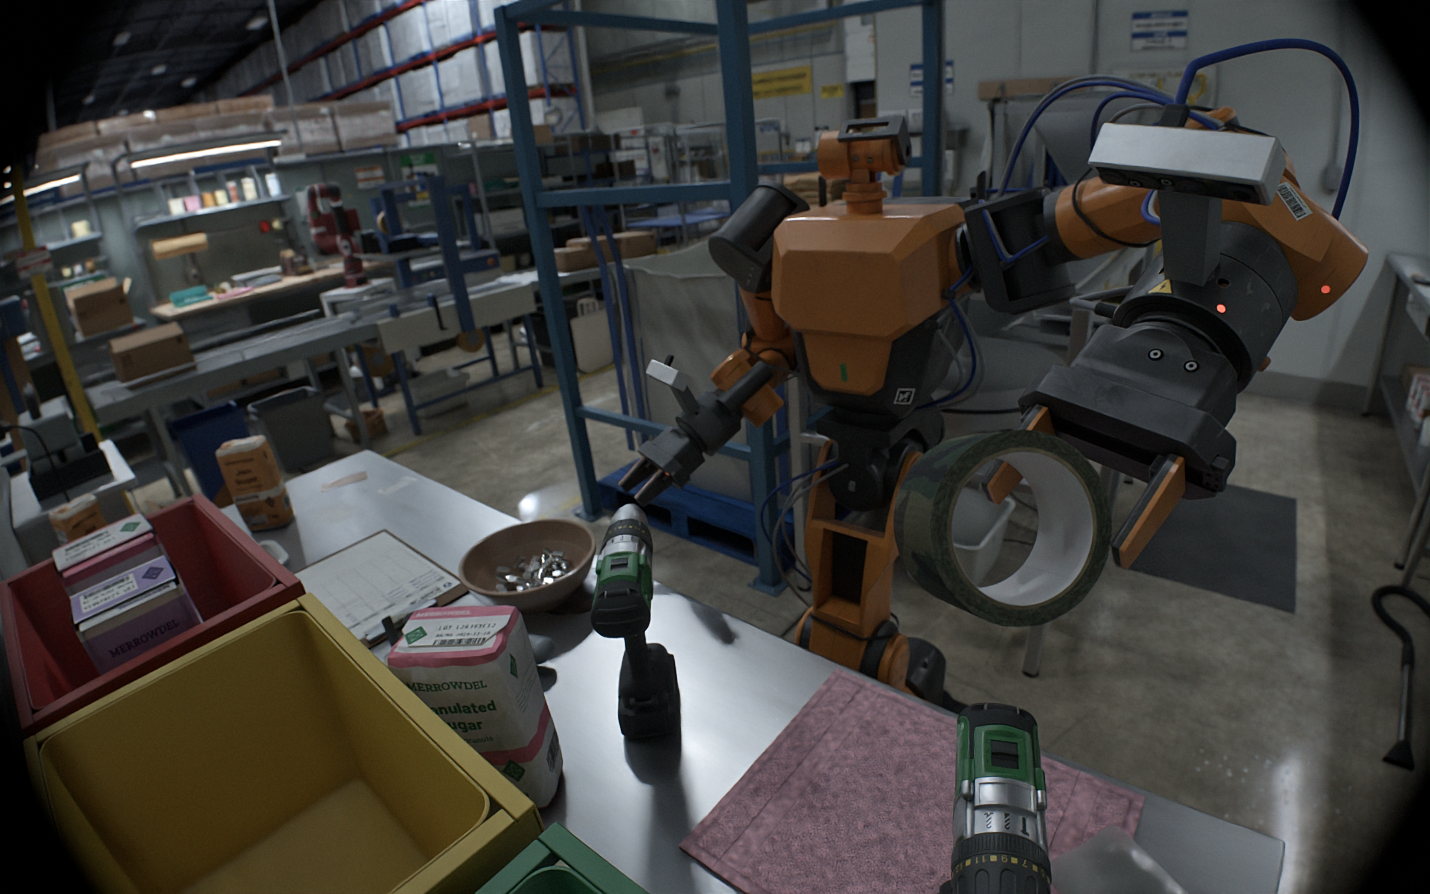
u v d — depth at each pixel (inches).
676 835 24.58
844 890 21.85
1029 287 32.87
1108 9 133.66
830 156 36.05
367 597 40.05
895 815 24.34
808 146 713.73
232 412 136.23
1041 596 13.43
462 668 22.37
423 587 40.65
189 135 426.14
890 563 44.52
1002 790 15.18
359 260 186.86
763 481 88.61
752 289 44.41
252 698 24.04
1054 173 151.57
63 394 170.53
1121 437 14.20
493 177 268.05
